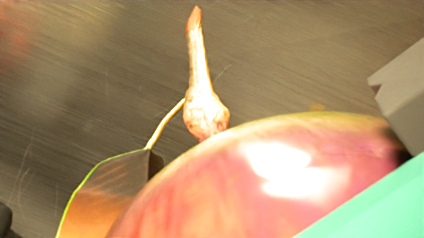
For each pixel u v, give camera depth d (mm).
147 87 292
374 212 68
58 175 309
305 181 116
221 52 285
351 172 117
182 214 120
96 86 293
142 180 168
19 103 297
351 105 291
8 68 292
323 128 127
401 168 73
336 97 290
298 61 285
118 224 133
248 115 294
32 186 311
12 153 306
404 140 106
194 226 117
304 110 292
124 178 168
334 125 128
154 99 294
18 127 301
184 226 118
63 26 284
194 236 116
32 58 290
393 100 107
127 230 128
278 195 115
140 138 300
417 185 67
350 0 275
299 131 126
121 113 297
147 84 291
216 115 159
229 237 113
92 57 288
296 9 277
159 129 167
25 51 289
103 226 169
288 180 116
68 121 299
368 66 284
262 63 286
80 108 297
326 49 282
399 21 277
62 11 282
